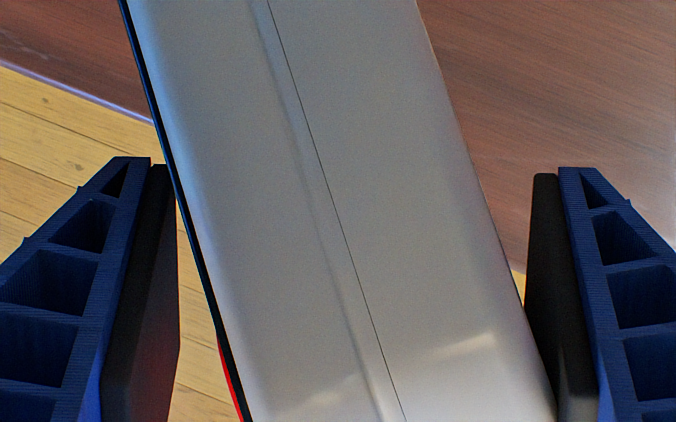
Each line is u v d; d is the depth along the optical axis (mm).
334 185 123
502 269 121
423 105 124
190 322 1530
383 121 124
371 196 123
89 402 114
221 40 127
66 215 135
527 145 345
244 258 123
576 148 341
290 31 127
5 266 127
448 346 119
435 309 120
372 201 123
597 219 137
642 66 326
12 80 1433
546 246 135
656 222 346
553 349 128
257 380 121
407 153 123
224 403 1575
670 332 120
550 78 334
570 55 330
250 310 122
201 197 125
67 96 1425
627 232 136
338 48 126
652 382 122
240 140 125
